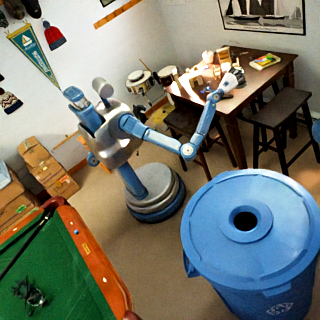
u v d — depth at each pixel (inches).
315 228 50.37
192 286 85.61
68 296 63.77
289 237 50.95
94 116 79.81
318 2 80.17
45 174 126.00
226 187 63.87
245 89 85.89
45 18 115.07
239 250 52.68
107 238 110.83
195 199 64.74
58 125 135.39
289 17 89.54
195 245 56.71
